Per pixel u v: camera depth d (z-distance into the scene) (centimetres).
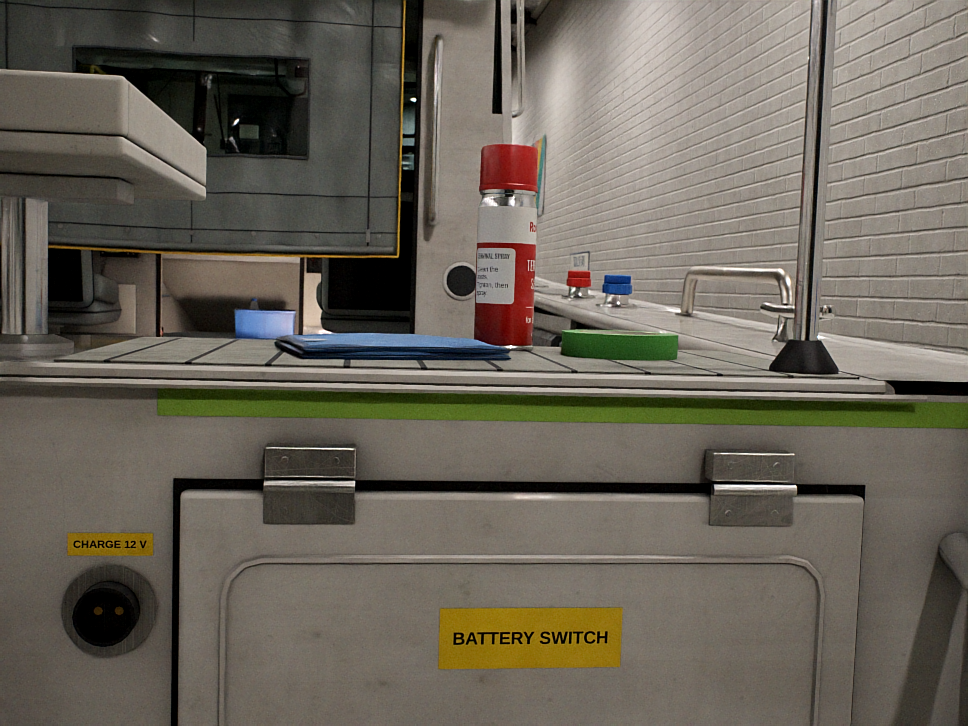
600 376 81.7
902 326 405.0
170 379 77.9
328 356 86.6
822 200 87.9
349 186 317.4
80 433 78.4
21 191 88.9
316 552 79.4
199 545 78.3
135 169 82.5
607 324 185.0
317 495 78.9
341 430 80.7
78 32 304.2
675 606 83.1
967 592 82.9
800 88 505.2
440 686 81.4
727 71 607.9
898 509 86.6
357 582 80.0
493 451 82.2
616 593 82.4
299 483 78.1
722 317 190.1
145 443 79.0
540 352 105.0
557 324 246.9
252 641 79.4
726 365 94.5
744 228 575.0
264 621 79.3
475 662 81.5
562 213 1100.3
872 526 86.5
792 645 84.5
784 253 519.8
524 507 81.0
